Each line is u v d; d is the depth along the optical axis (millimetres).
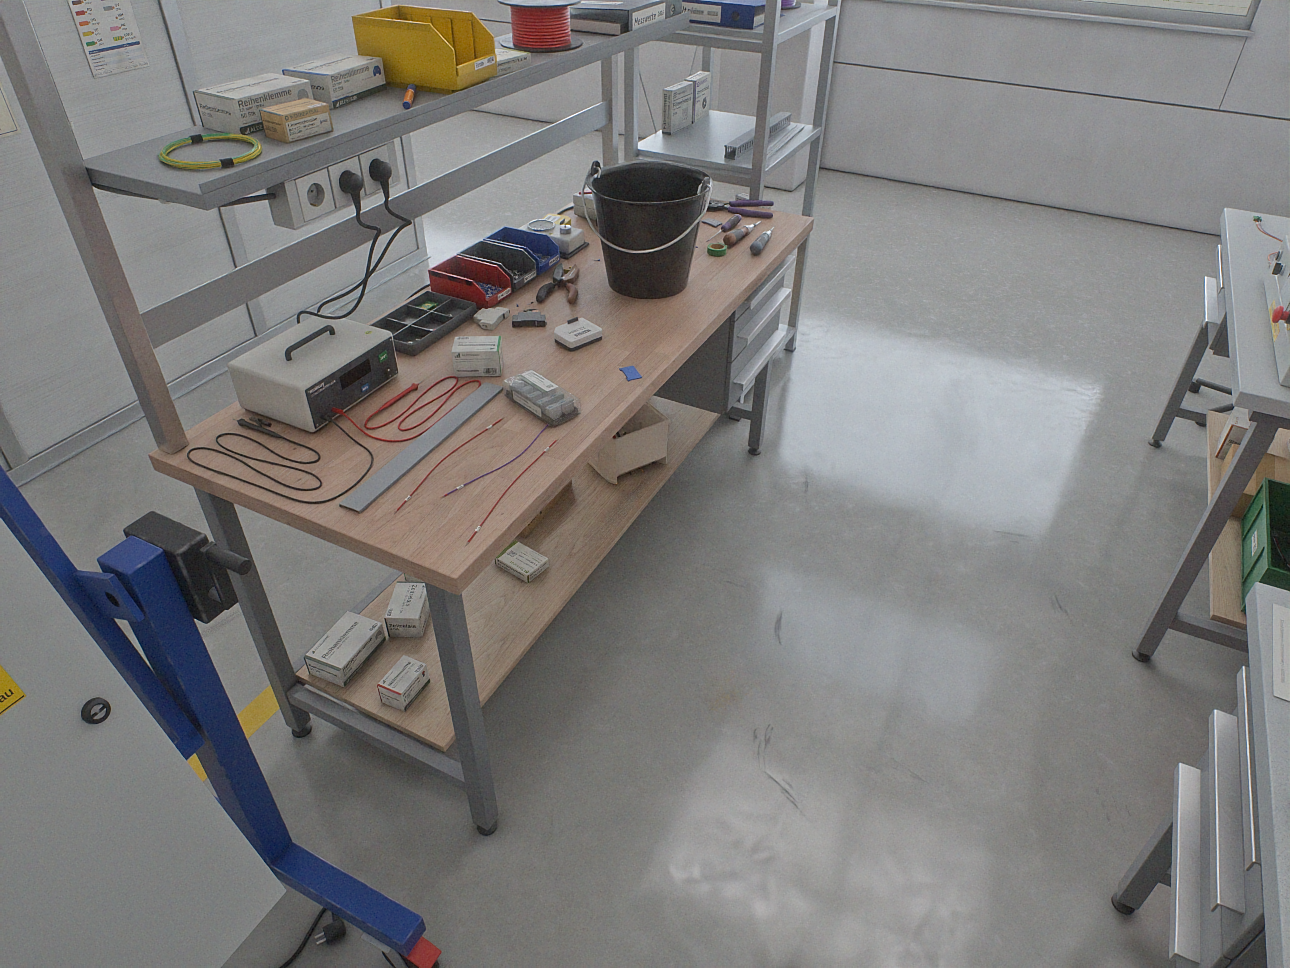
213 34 3120
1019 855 1946
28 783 948
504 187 5394
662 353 1960
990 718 2245
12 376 2837
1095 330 3997
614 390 1830
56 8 2637
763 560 2711
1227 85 4574
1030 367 3711
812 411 3402
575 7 2202
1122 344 3893
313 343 1745
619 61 6037
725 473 3069
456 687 1643
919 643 2447
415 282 4276
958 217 5122
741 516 2881
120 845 1030
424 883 1871
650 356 1948
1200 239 4922
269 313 3717
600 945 1775
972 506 2945
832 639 2454
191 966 1102
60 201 1339
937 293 4282
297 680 2086
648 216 2014
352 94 1643
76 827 989
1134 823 2013
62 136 1284
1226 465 2733
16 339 2815
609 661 2376
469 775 1827
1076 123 4987
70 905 983
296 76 1597
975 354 3793
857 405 3443
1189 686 2339
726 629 2477
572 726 2203
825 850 1948
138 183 1294
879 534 2820
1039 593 2615
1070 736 2204
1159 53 4633
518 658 2130
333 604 2528
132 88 2916
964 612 2547
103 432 3174
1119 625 2515
